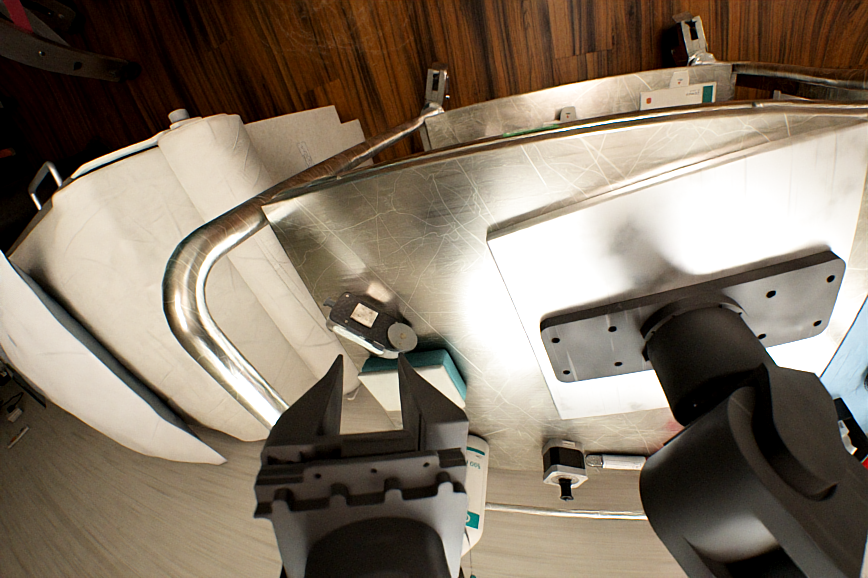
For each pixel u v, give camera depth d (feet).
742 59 2.040
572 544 1.230
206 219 1.263
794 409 0.310
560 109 1.904
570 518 1.317
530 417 1.056
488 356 0.886
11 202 2.461
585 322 0.655
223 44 2.728
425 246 0.686
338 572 0.276
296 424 0.386
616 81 1.729
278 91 2.994
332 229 0.703
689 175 0.456
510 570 1.209
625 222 0.530
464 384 0.972
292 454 0.350
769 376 0.353
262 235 1.363
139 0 2.384
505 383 0.954
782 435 0.281
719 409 0.358
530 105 1.925
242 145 1.246
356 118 3.063
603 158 0.499
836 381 0.683
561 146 0.501
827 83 0.894
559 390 0.876
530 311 0.706
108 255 1.045
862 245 0.456
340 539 0.313
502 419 1.098
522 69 2.526
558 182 0.541
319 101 3.006
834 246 0.452
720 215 0.482
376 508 0.333
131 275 1.115
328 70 2.796
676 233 0.521
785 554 0.289
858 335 0.578
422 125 2.116
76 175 0.869
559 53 2.388
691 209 0.489
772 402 0.318
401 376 0.588
